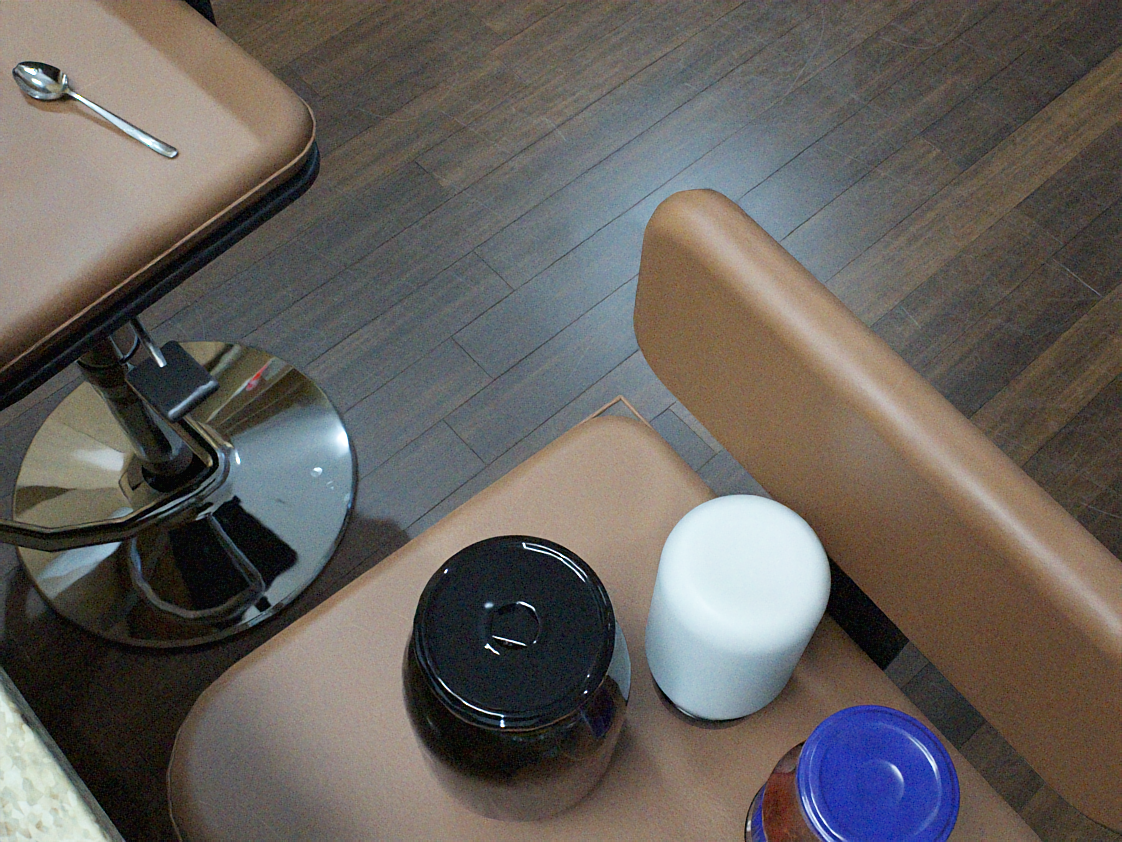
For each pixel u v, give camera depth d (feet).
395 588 2.289
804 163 5.524
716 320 1.844
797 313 1.710
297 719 2.172
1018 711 1.775
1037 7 6.004
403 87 5.684
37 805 1.250
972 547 1.628
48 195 2.753
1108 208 5.441
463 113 5.619
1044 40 5.903
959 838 2.101
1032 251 5.324
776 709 2.198
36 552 4.532
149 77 2.920
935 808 1.664
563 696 1.655
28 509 4.610
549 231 5.321
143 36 2.980
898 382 1.654
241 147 2.828
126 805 4.175
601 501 2.379
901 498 1.703
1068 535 1.555
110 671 4.388
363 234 5.294
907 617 1.887
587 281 5.205
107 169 2.790
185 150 2.820
